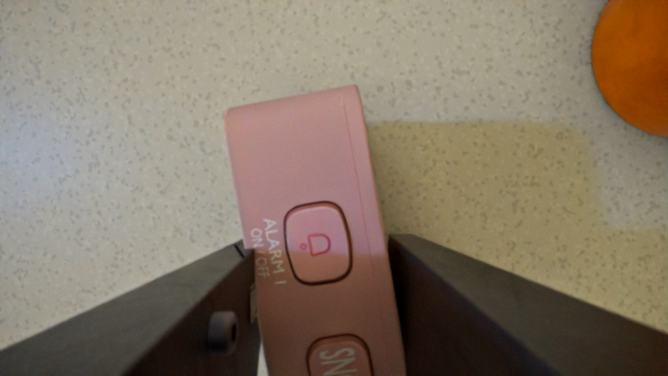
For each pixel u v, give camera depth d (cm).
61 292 16.1
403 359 8.3
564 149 14.7
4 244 16.1
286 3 15.1
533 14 14.6
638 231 14.7
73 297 16.1
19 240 16.1
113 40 15.5
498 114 14.8
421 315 6.9
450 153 14.9
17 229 16.1
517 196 14.9
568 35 14.5
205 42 15.3
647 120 13.5
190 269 6.6
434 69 14.8
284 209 8.3
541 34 14.6
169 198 15.7
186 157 15.5
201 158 15.5
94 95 15.6
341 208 8.3
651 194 14.6
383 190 15.1
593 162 14.7
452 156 14.9
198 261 7.3
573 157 14.7
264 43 15.2
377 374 8.4
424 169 15.0
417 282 7.1
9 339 16.3
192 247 15.7
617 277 14.8
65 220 15.9
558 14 14.5
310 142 8.3
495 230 15.0
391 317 8.3
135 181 15.7
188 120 15.5
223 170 15.5
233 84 15.3
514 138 14.8
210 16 15.2
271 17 15.1
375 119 15.1
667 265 14.7
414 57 14.9
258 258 8.4
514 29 14.6
